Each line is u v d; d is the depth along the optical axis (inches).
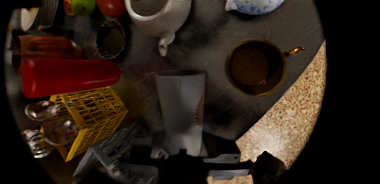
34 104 8.42
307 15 8.09
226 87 10.28
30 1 3.79
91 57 16.01
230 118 10.11
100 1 11.87
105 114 11.28
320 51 31.17
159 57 12.52
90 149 8.61
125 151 10.06
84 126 9.14
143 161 7.00
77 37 17.18
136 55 13.50
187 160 5.79
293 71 8.52
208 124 10.74
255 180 7.44
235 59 9.24
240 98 9.88
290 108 34.40
